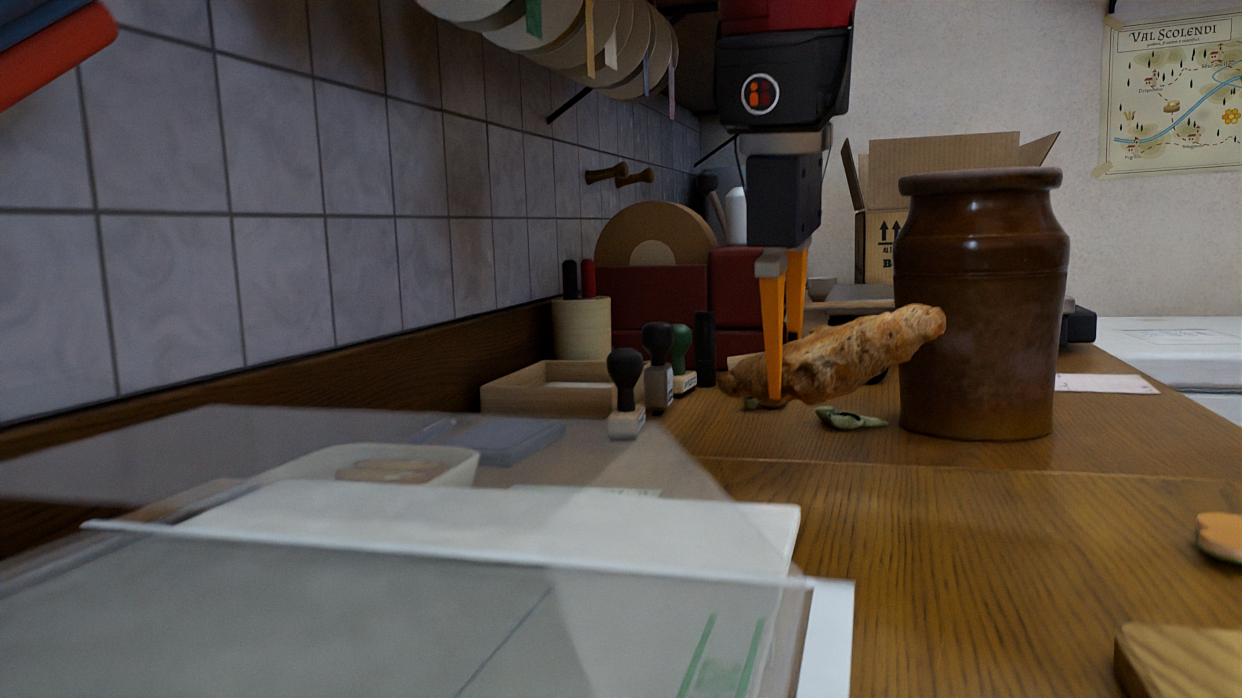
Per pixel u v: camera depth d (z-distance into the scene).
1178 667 0.307
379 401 0.714
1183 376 1.325
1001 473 0.603
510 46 0.678
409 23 0.777
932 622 0.385
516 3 0.602
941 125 1.922
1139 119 1.815
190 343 0.532
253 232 0.584
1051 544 0.471
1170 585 0.417
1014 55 1.864
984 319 0.672
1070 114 1.851
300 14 0.632
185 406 0.515
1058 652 0.356
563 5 0.662
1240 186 1.786
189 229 0.531
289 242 0.620
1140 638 0.328
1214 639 0.327
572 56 0.753
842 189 1.999
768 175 0.560
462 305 0.878
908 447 0.680
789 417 0.799
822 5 0.521
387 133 0.742
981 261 0.664
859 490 0.575
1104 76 1.822
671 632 0.251
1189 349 1.353
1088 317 1.103
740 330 1.056
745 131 0.558
